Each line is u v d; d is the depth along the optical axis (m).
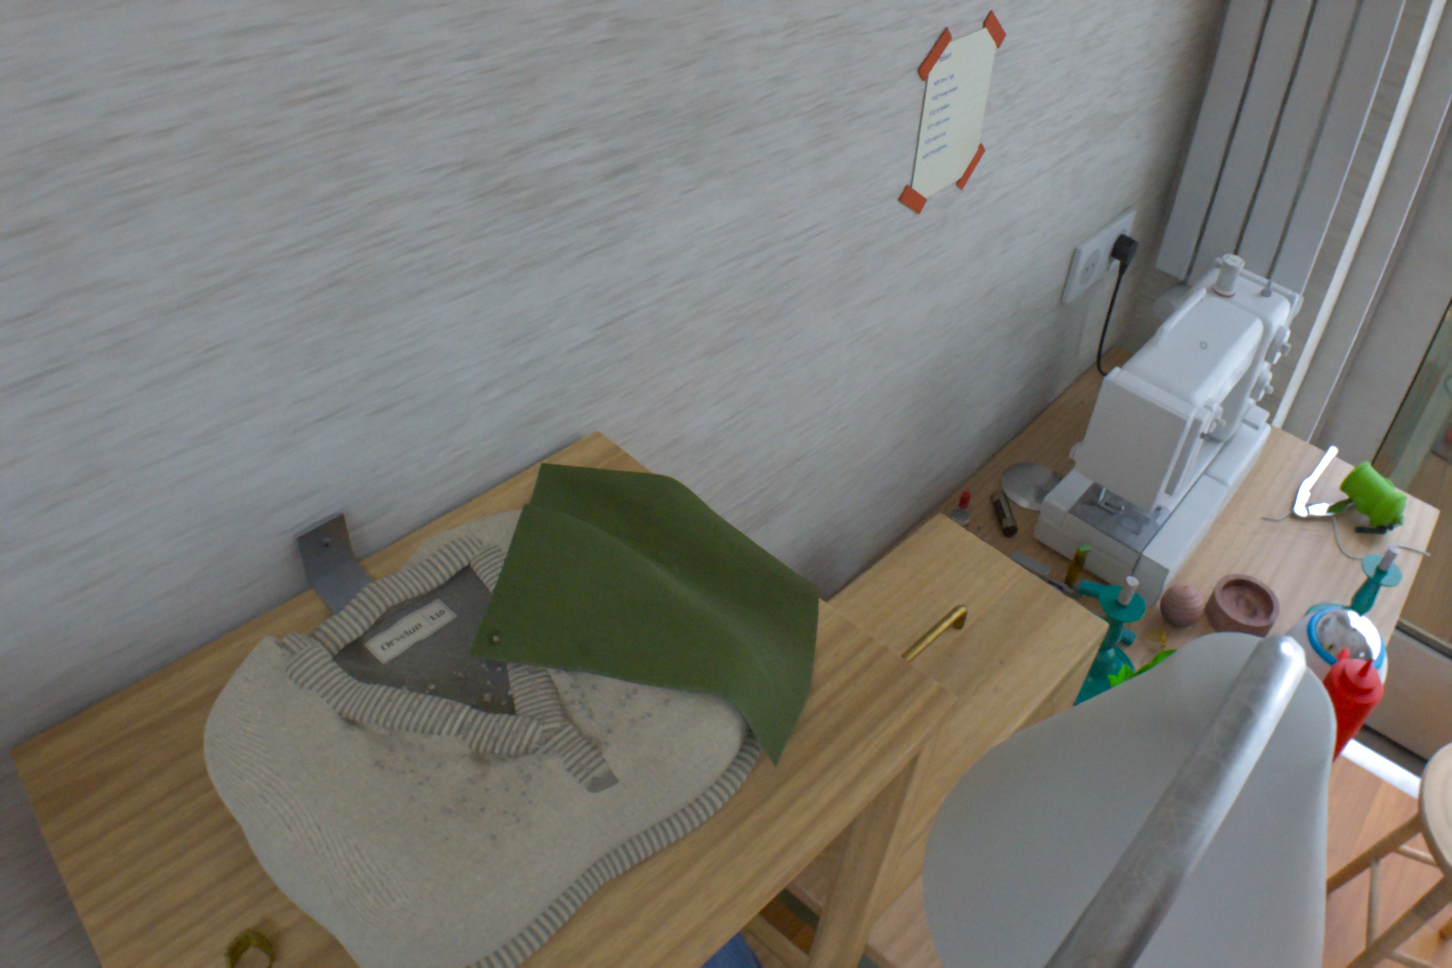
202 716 0.463
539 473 0.646
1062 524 1.196
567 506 0.624
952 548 1.021
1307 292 1.418
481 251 0.559
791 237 0.786
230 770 0.394
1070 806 0.338
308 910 0.377
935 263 0.994
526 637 0.482
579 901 0.403
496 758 0.427
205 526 0.484
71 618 0.437
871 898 0.614
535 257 0.592
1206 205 1.426
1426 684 1.688
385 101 0.476
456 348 0.573
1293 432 1.689
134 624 0.468
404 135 0.492
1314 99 1.271
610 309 0.661
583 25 0.550
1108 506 1.187
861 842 0.588
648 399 0.731
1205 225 1.500
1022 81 0.981
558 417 0.664
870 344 0.958
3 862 0.446
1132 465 1.089
